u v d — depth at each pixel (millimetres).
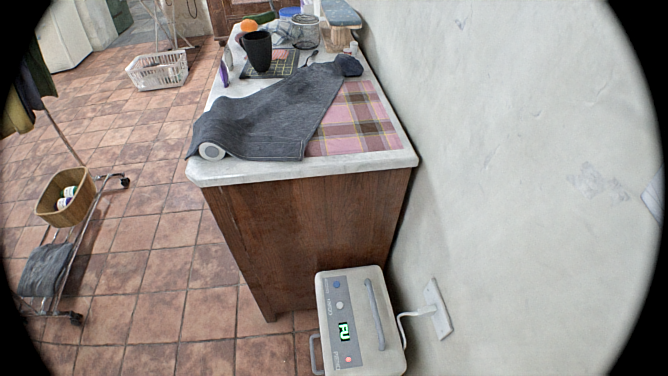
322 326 766
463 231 507
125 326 1208
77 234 1548
